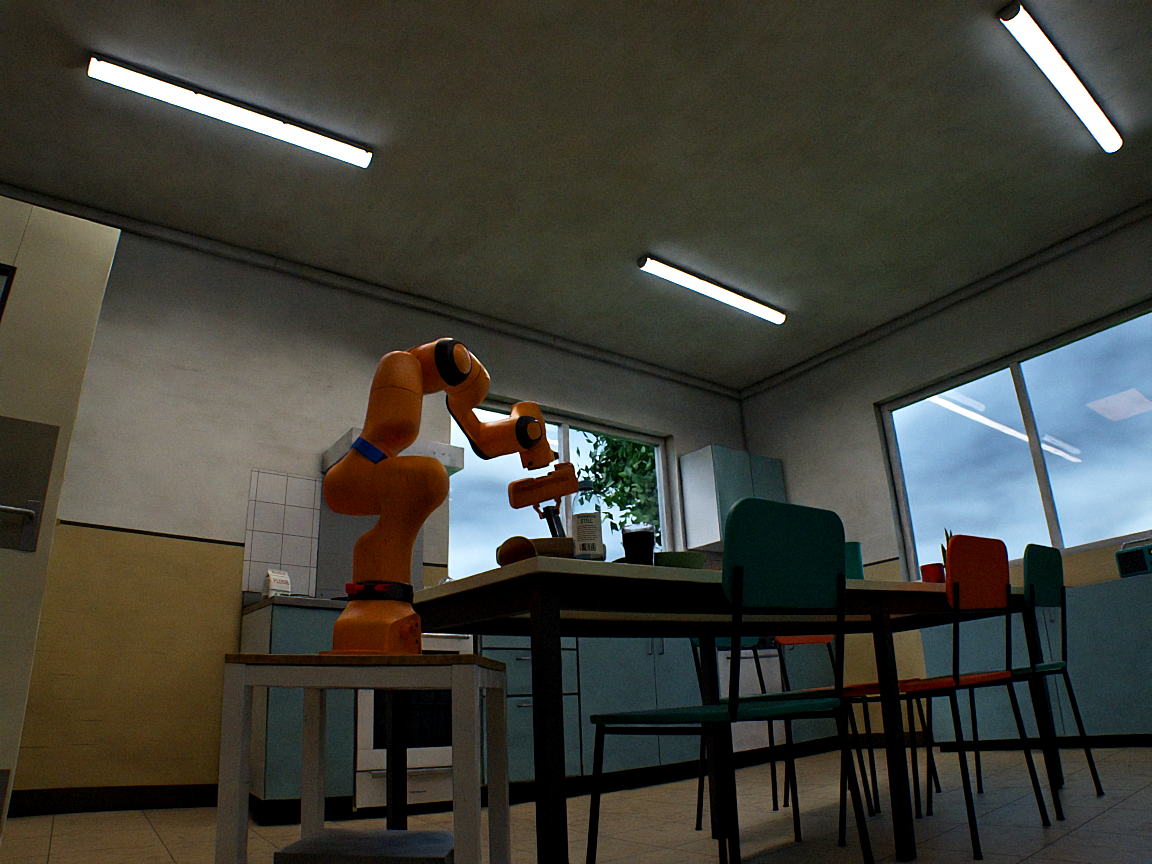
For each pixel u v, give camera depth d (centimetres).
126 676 287.2
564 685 347.7
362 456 139.7
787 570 142.7
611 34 263.0
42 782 255.8
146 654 295.1
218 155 309.8
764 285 442.3
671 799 311.2
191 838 222.9
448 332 449.8
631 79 285.2
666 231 387.0
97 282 238.4
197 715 299.5
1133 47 261.9
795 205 367.2
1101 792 213.9
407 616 128.4
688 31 262.2
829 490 513.5
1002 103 294.3
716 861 190.5
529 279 427.1
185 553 319.4
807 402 544.4
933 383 467.5
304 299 397.6
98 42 244.4
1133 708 301.9
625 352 523.2
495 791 134.7
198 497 331.2
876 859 174.2
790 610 169.4
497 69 277.2
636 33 262.8
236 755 105.8
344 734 279.0
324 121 296.9
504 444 191.8
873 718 446.6
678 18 256.3
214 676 309.6
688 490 521.3
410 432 145.4
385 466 137.4
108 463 310.2
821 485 520.0
